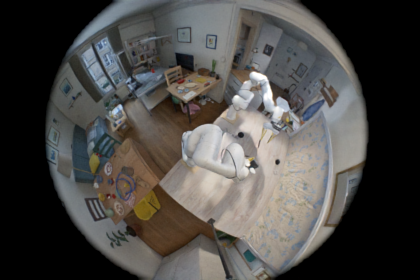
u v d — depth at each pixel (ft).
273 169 2.724
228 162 1.031
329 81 1.950
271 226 1.216
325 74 2.257
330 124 1.933
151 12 2.340
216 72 5.685
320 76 3.142
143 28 3.583
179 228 3.407
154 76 5.900
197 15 2.543
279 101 4.328
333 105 1.758
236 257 1.413
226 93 7.647
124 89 6.979
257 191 2.375
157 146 5.768
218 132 1.120
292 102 6.967
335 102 1.563
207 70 5.834
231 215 2.016
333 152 1.338
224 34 3.141
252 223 1.822
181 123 6.715
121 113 5.230
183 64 6.195
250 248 0.924
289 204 1.329
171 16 2.934
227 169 0.941
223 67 5.035
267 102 2.029
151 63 7.525
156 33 4.682
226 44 3.610
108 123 6.287
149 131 6.240
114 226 1.682
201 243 2.373
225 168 0.937
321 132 1.454
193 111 6.953
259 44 4.915
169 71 5.134
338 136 1.221
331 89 1.566
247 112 3.867
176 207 4.096
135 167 2.822
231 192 2.379
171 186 2.361
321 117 1.592
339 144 1.073
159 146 5.781
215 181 2.529
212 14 2.238
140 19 2.469
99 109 5.341
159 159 5.377
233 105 2.952
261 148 3.100
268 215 1.665
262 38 4.260
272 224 1.252
